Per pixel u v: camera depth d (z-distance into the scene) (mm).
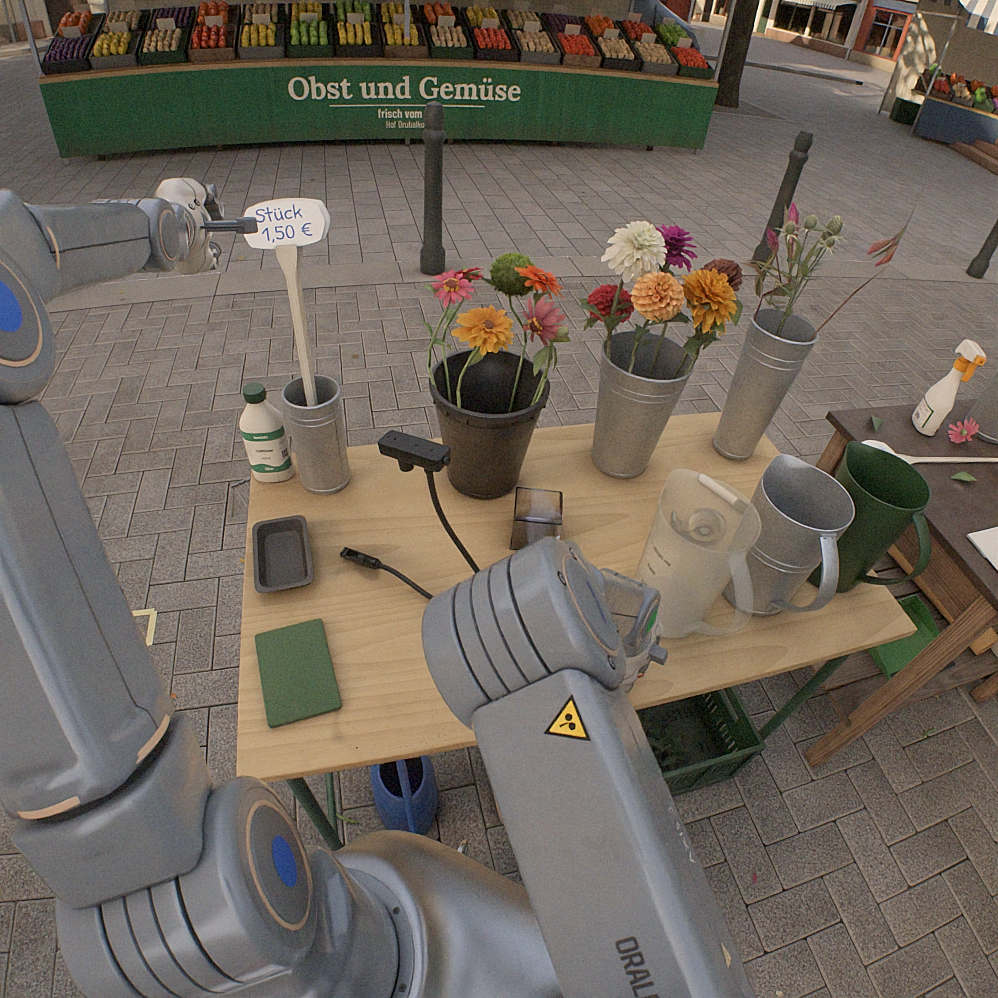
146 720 270
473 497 1068
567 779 275
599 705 287
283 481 1068
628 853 252
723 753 1462
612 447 1088
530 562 317
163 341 2695
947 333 3507
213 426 2284
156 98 4522
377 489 1072
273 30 4584
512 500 1079
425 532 1008
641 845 253
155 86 4455
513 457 1000
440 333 2901
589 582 345
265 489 1050
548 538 339
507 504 1070
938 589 1079
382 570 944
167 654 1574
